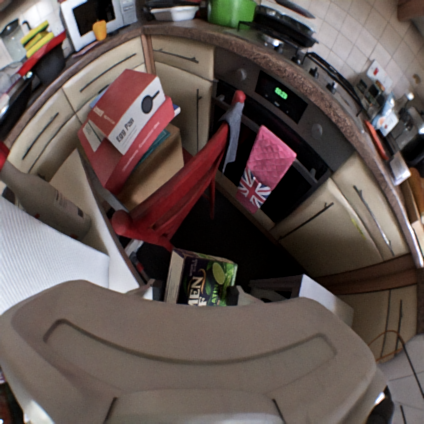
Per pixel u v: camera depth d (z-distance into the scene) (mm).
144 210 232
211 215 1018
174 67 558
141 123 273
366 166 256
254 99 441
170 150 426
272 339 52
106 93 244
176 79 600
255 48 289
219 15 362
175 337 51
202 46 400
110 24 377
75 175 279
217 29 349
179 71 555
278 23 343
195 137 832
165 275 865
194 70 503
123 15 395
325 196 441
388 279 283
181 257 103
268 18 351
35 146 272
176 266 106
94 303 52
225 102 523
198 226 1041
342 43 301
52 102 273
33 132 240
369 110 322
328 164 364
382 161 210
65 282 51
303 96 305
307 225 603
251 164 564
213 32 321
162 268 877
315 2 259
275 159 460
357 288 457
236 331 58
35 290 59
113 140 225
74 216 188
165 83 668
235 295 113
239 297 112
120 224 194
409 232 159
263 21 376
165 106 304
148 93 244
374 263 353
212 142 298
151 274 886
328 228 504
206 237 1019
